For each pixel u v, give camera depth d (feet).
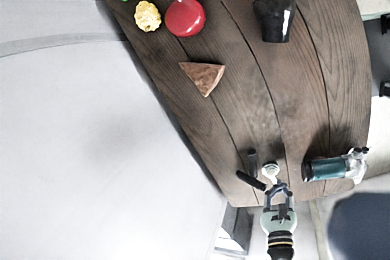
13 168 0.361
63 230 0.474
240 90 1.045
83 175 0.734
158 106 1.600
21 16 0.394
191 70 0.914
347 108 0.640
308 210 2.968
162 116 1.607
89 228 0.613
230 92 1.092
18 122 0.437
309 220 2.667
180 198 1.415
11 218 0.261
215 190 2.079
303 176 0.969
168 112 1.721
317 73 0.678
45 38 0.600
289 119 0.963
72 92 0.803
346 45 0.451
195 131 1.472
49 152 0.582
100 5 1.138
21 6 0.371
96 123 0.931
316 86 0.726
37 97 0.565
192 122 1.427
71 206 0.586
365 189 1.849
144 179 1.143
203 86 0.945
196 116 1.367
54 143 0.625
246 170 1.454
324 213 2.466
